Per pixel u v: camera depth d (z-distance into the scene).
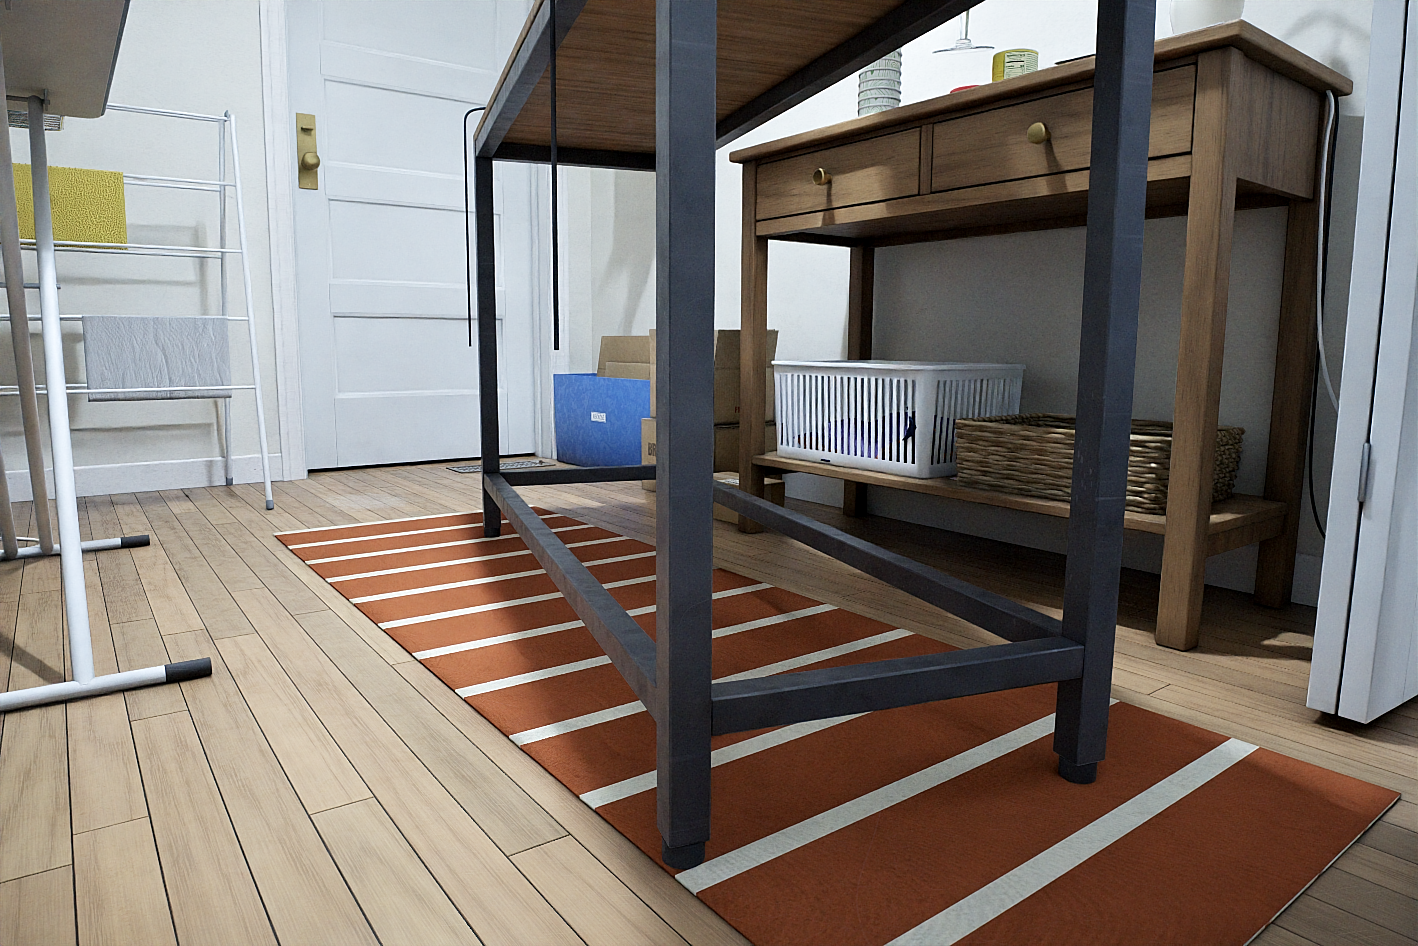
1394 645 0.920
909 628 1.275
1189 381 1.140
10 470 2.206
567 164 1.798
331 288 2.719
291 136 2.599
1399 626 0.921
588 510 2.163
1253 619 1.316
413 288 2.870
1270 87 1.158
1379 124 0.854
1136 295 0.751
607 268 3.042
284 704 0.988
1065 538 1.722
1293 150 1.223
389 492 2.403
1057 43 1.659
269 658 1.132
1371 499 0.888
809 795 0.790
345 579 1.500
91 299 2.268
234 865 0.678
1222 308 1.124
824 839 0.719
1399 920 0.612
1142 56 0.721
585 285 3.126
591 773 0.829
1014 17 1.727
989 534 1.865
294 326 2.567
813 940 0.595
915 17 0.990
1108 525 0.774
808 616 1.316
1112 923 0.610
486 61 2.933
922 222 1.725
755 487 1.896
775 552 1.739
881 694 0.717
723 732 0.672
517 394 3.131
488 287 1.762
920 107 1.426
